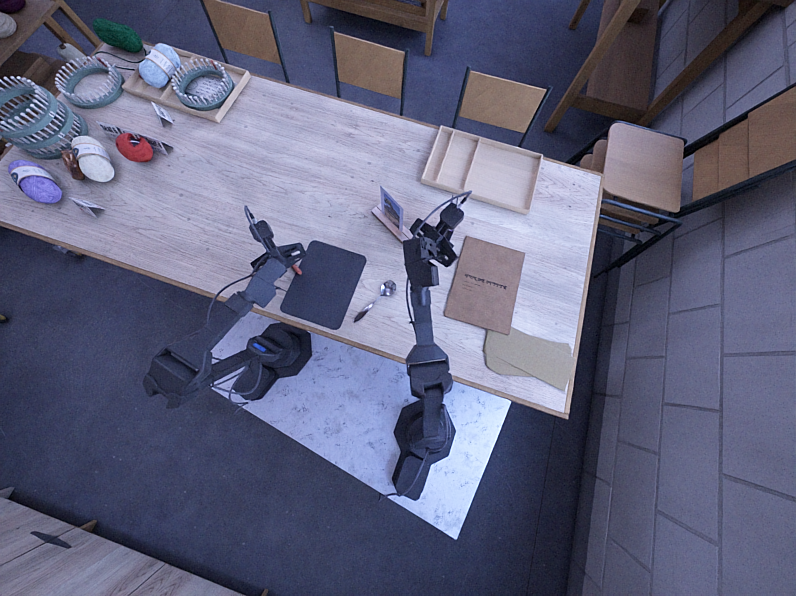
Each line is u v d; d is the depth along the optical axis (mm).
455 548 1295
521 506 1348
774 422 779
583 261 886
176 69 1019
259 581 1241
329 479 1355
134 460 1353
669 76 1722
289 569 1256
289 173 943
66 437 1371
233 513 1307
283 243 873
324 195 924
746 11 1202
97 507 1298
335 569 1261
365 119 1014
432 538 1303
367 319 816
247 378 887
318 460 1376
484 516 1332
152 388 535
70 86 999
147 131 972
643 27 1867
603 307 1632
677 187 1121
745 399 857
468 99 1127
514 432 1436
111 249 851
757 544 737
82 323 1521
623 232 1670
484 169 965
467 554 1290
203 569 1247
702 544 846
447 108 2002
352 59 1136
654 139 1183
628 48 1809
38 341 1489
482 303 834
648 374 1205
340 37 1084
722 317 995
